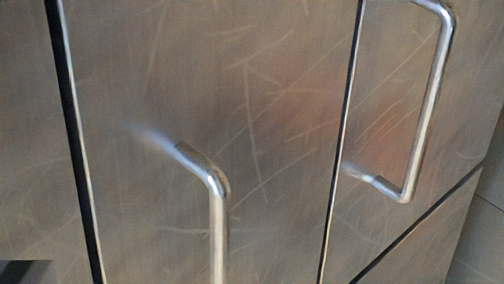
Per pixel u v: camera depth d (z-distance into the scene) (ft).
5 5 0.992
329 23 1.607
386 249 2.721
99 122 1.238
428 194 2.690
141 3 1.170
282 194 1.854
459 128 2.571
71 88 1.161
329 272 2.364
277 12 1.448
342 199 2.144
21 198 1.196
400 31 1.872
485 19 2.240
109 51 1.172
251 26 1.409
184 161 1.410
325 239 2.223
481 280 3.969
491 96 2.645
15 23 1.017
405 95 2.095
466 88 2.421
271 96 1.586
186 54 1.312
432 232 2.969
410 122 2.223
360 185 2.189
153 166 1.408
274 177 1.779
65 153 1.217
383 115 2.056
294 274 2.167
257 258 1.935
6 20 1.004
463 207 3.112
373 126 2.044
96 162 1.284
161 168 1.430
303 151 1.820
